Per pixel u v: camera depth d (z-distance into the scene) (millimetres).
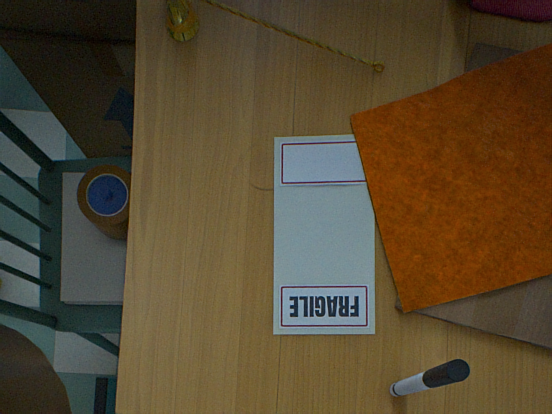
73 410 1154
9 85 1195
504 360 366
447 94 372
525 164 365
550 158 364
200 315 382
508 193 364
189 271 384
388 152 376
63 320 698
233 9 365
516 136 366
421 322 371
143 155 390
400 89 379
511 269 362
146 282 385
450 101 371
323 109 382
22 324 1171
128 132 966
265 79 386
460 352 368
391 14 382
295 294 376
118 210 621
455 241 365
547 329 361
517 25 376
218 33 390
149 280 385
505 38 376
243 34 389
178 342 382
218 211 384
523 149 365
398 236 371
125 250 675
